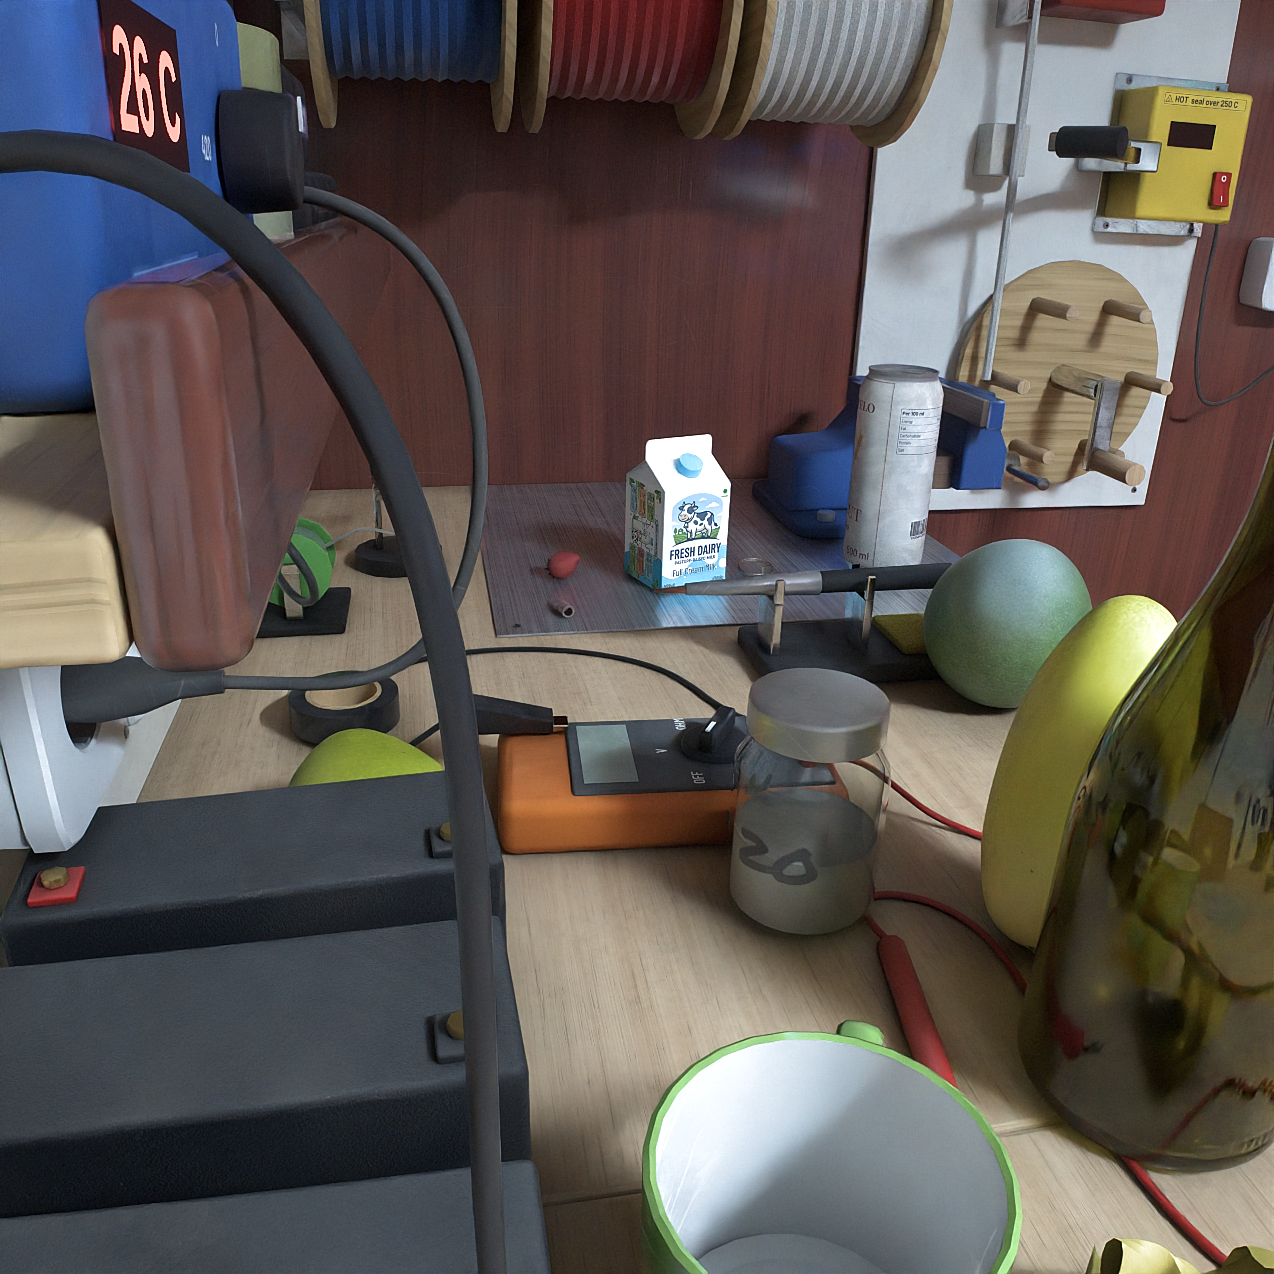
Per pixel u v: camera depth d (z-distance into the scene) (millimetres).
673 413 1125
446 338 1050
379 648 711
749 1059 267
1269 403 1261
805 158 1046
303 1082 245
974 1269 243
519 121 984
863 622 685
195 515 96
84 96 130
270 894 313
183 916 307
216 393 94
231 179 219
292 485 139
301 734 581
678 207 1042
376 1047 256
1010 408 1154
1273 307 1162
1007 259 1113
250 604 104
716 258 1069
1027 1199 324
